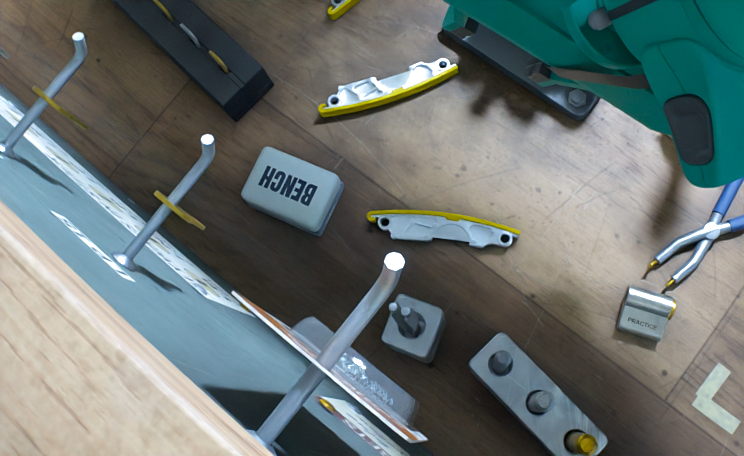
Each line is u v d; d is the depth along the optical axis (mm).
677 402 529
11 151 327
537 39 394
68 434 138
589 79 403
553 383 503
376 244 589
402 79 612
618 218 566
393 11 634
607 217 568
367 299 200
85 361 141
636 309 537
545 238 571
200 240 611
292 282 592
